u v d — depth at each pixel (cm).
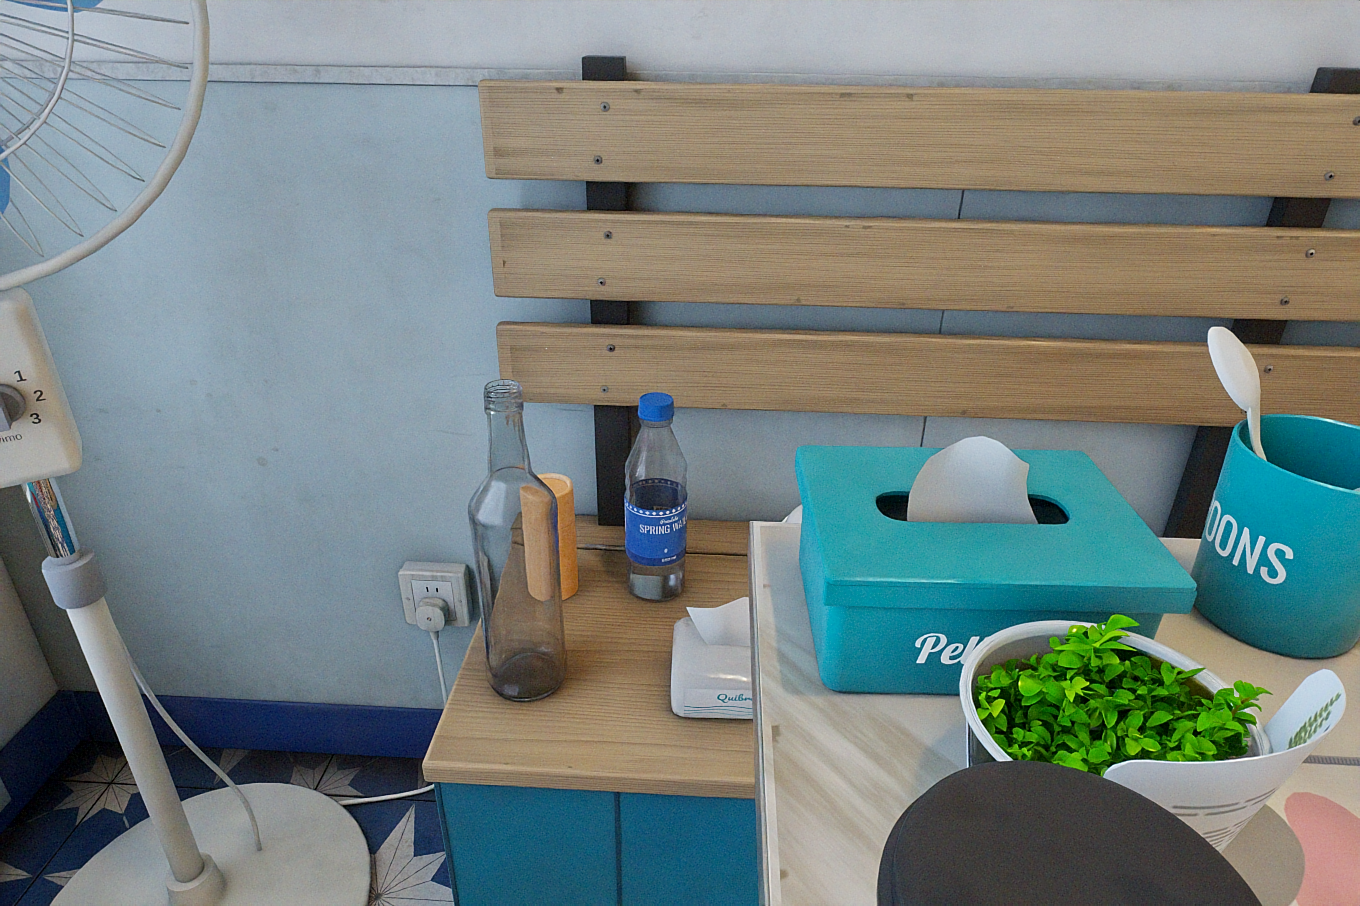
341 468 107.2
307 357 100.3
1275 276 84.4
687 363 92.2
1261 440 44.8
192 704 127.2
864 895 30.8
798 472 45.3
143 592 118.3
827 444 101.8
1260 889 30.8
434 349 98.9
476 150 88.3
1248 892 20.1
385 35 84.0
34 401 72.1
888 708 38.9
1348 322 91.5
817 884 31.2
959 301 87.3
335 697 125.5
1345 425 43.5
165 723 129.4
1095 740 31.4
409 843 117.2
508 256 87.8
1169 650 33.5
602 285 88.5
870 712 38.7
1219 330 42.7
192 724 129.2
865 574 36.0
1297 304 85.6
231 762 129.0
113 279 97.2
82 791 124.1
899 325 94.5
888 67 82.8
